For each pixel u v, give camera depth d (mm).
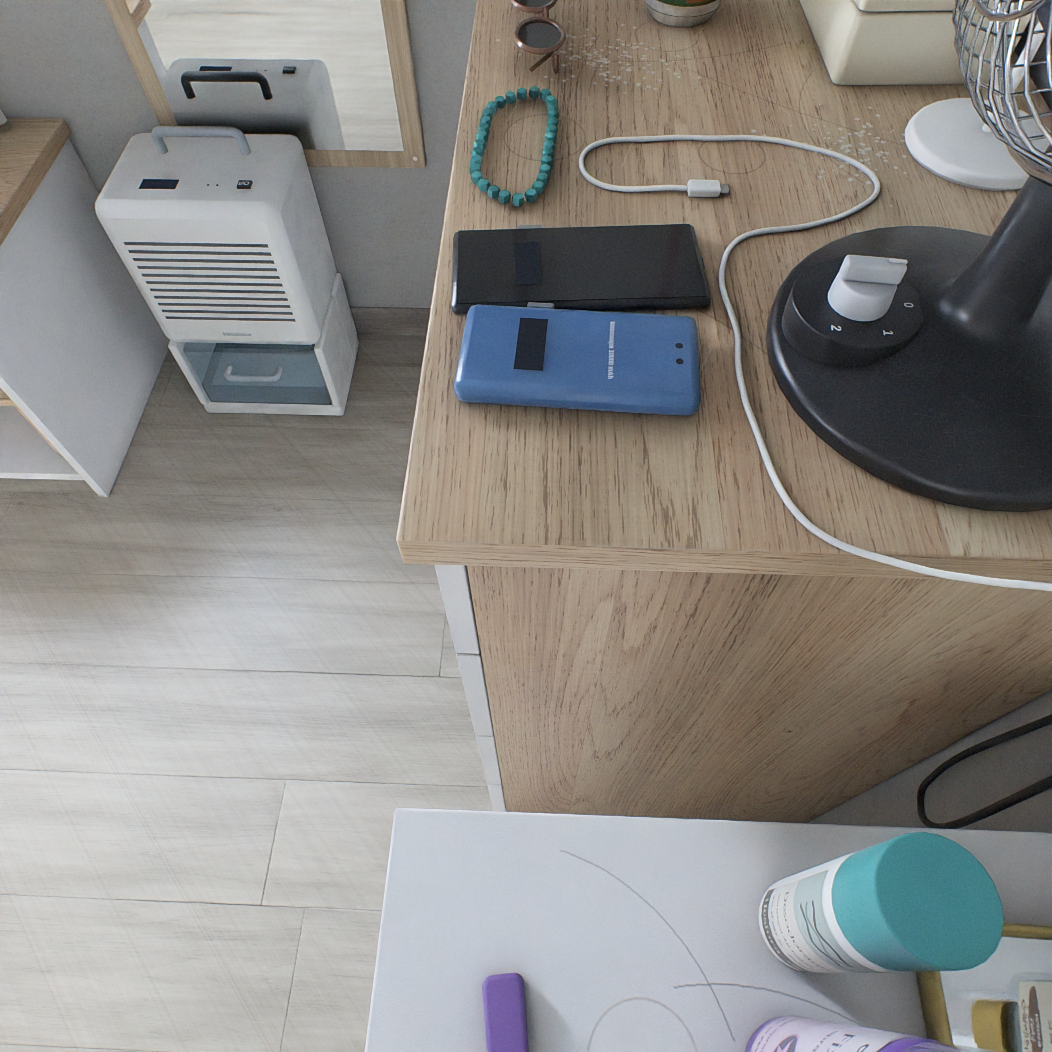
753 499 374
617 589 425
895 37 544
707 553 362
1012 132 303
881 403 378
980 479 359
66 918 1077
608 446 392
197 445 1534
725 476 381
